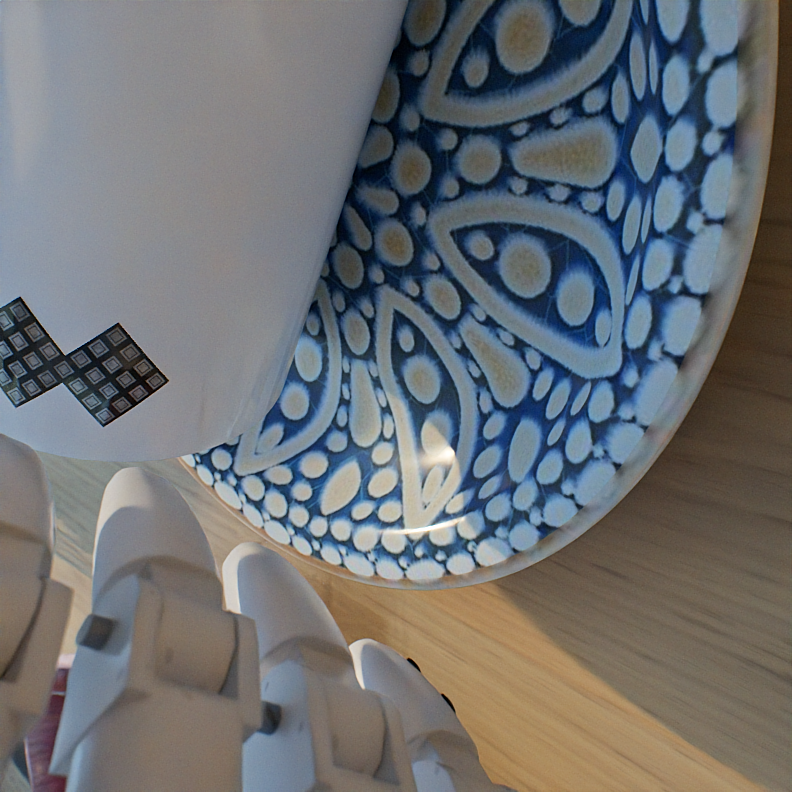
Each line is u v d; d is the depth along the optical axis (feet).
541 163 0.449
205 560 0.271
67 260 0.373
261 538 0.832
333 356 0.629
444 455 0.553
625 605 0.531
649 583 0.512
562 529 0.425
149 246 0.374
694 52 0.308
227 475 0.662
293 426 0.668
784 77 0.373
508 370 0.509
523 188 0.462
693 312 0.337
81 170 0.343
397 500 0.564
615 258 0.411
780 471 0.431
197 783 0.187
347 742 0.244
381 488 0.586
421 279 0.538
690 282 0.334
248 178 0.370
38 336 0.404
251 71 0.332
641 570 0.513
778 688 0.476
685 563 0.490
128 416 0.451
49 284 0.383
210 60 0.321
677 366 0.350
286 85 0.346
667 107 0.326
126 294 0.390
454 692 0.689
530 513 0.439
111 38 0.307
